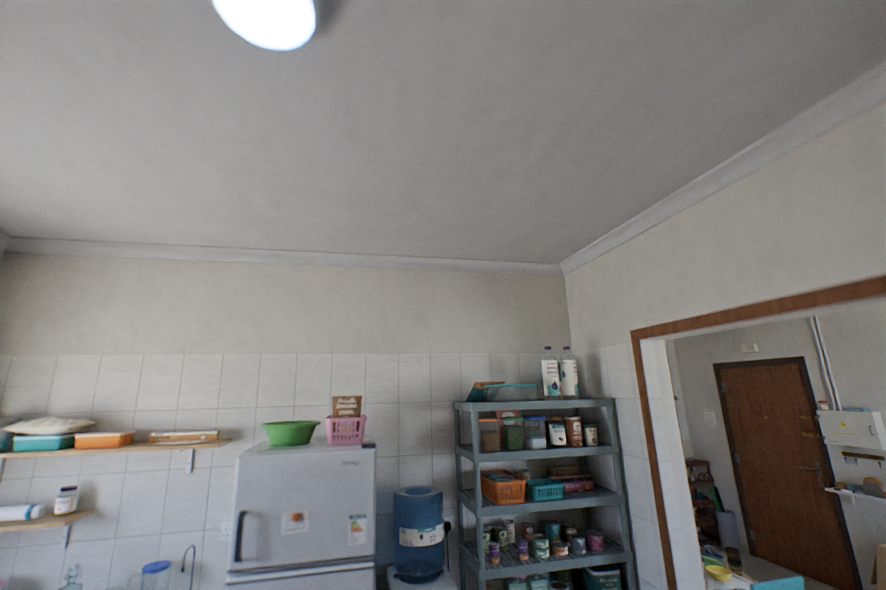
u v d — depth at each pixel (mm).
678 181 1684
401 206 1850
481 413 2437
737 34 981
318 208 1850
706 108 1242
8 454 1724
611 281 2293
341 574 1569
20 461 1907
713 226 1654
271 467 1609
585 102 1203
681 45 1009
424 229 2121
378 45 988
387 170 1546
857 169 1185
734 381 4587
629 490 2098
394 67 1056
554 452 2069
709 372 4906
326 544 1584
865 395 3419
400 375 2390
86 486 1937
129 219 1916
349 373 2330
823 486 3698
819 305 1266
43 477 1911
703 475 4562
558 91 1156
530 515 2349
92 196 1690
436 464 2308
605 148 1438
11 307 2055
